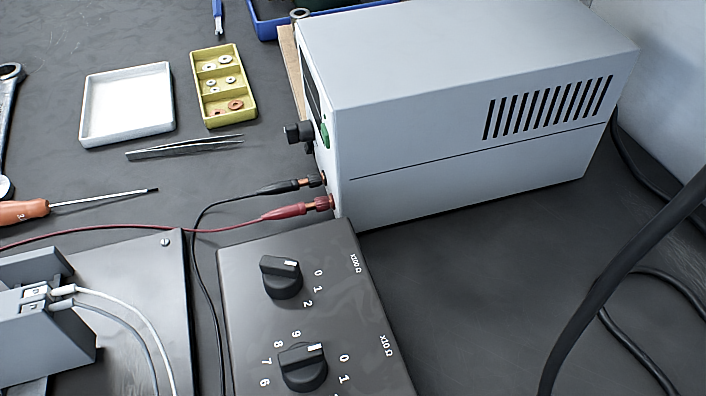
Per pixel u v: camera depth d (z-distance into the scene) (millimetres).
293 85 550
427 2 417
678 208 158
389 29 389
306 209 413
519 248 424
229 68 608
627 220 441
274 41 670
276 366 281
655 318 375
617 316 377
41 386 334
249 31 690
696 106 440
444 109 348
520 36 376
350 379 275
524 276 404
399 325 378
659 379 339
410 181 394
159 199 476
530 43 368
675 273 402
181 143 518
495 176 422
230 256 335
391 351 285
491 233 435
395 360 282
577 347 362
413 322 379
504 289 397
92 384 341
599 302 196
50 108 581
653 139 496
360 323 298
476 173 411
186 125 552
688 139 456
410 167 382
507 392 341
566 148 421
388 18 401
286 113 561
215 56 641
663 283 396
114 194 474
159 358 353
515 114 372
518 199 462
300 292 314
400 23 394
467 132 372
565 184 473
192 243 435
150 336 365
